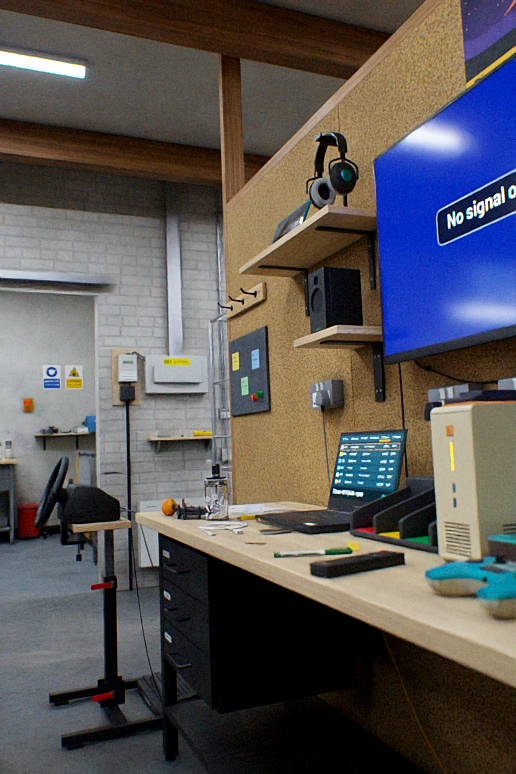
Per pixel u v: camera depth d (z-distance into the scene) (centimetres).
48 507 228.9
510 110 131.4
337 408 213.5
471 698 155.0
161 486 472.1
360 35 324.6
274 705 202.1
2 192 451.1
